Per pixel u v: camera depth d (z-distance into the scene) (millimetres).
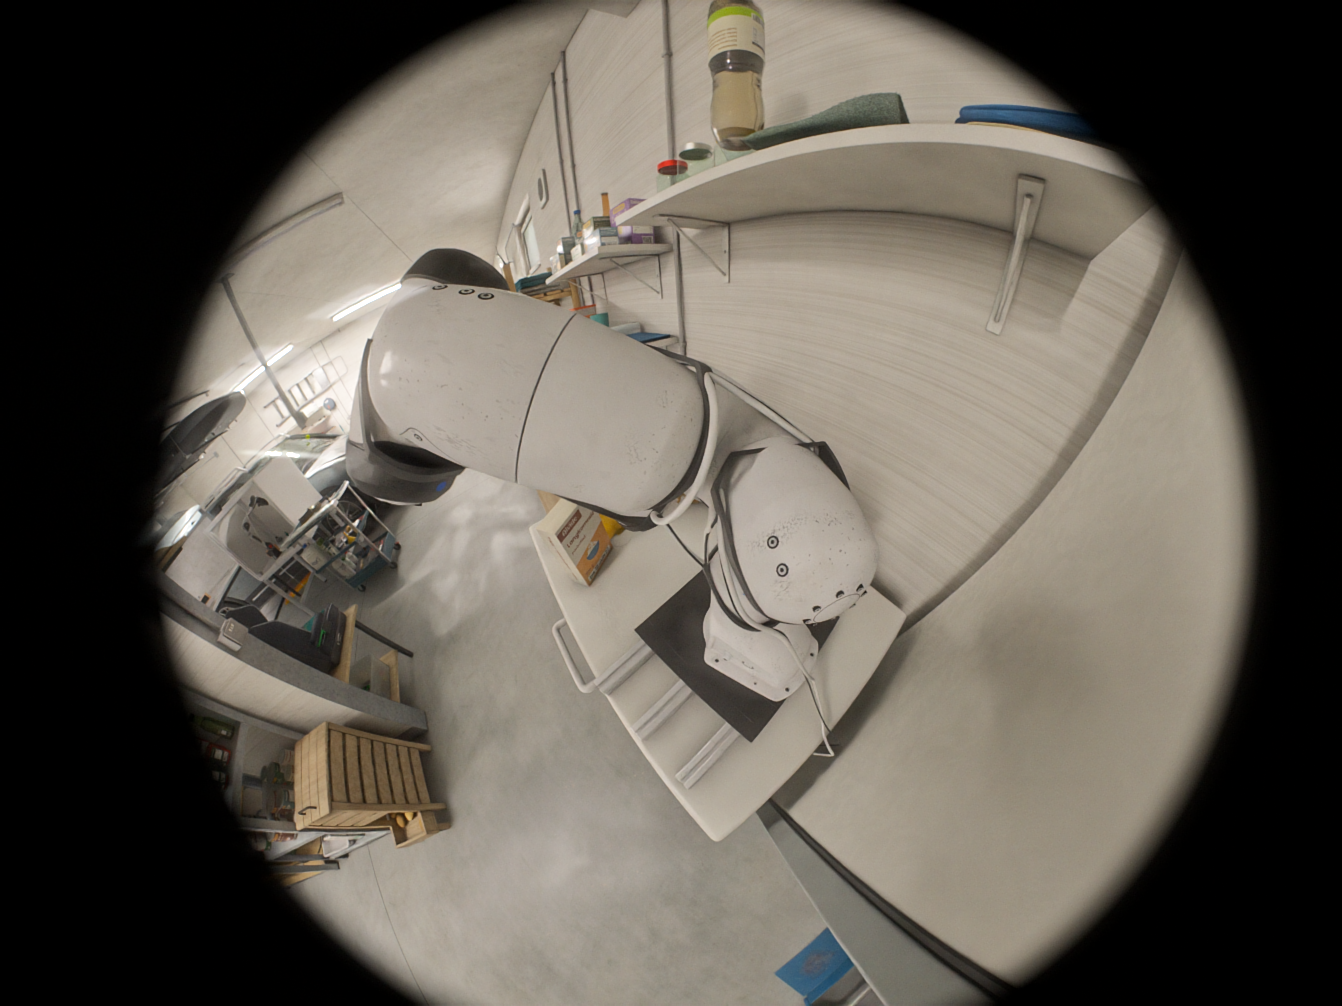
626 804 817
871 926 57
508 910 384
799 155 138
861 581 153
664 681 460
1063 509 183
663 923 460
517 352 89
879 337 381
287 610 1102
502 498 2202
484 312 80
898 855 100
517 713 1044
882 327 366
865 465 549
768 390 656
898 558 583
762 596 171
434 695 1020
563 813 756
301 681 331
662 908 508
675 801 836
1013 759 88
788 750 369
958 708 191
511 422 100
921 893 59
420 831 470
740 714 388
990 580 306
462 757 835
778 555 158
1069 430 197
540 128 490
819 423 592
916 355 348
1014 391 247
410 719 802
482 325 79
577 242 707
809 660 435
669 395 132
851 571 147
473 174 707
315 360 1673
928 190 133
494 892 427
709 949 379
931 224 200
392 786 470
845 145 106
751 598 190
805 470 177
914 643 468
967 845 66
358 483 110
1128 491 82
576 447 118
